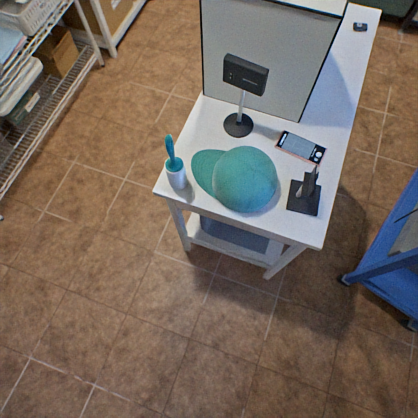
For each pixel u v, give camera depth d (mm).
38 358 1431
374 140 1874
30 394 1379
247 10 697
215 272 1581
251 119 971
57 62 1769
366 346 1457
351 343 1461
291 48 745
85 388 1388
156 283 1558
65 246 1625
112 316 1500
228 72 777
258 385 1396
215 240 1373
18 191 1738
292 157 931
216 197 870
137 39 2168
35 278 1563
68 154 1827
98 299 1528
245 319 1498
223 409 1361
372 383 1401
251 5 683
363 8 1169
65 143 1855
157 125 1904
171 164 786
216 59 857
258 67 733
